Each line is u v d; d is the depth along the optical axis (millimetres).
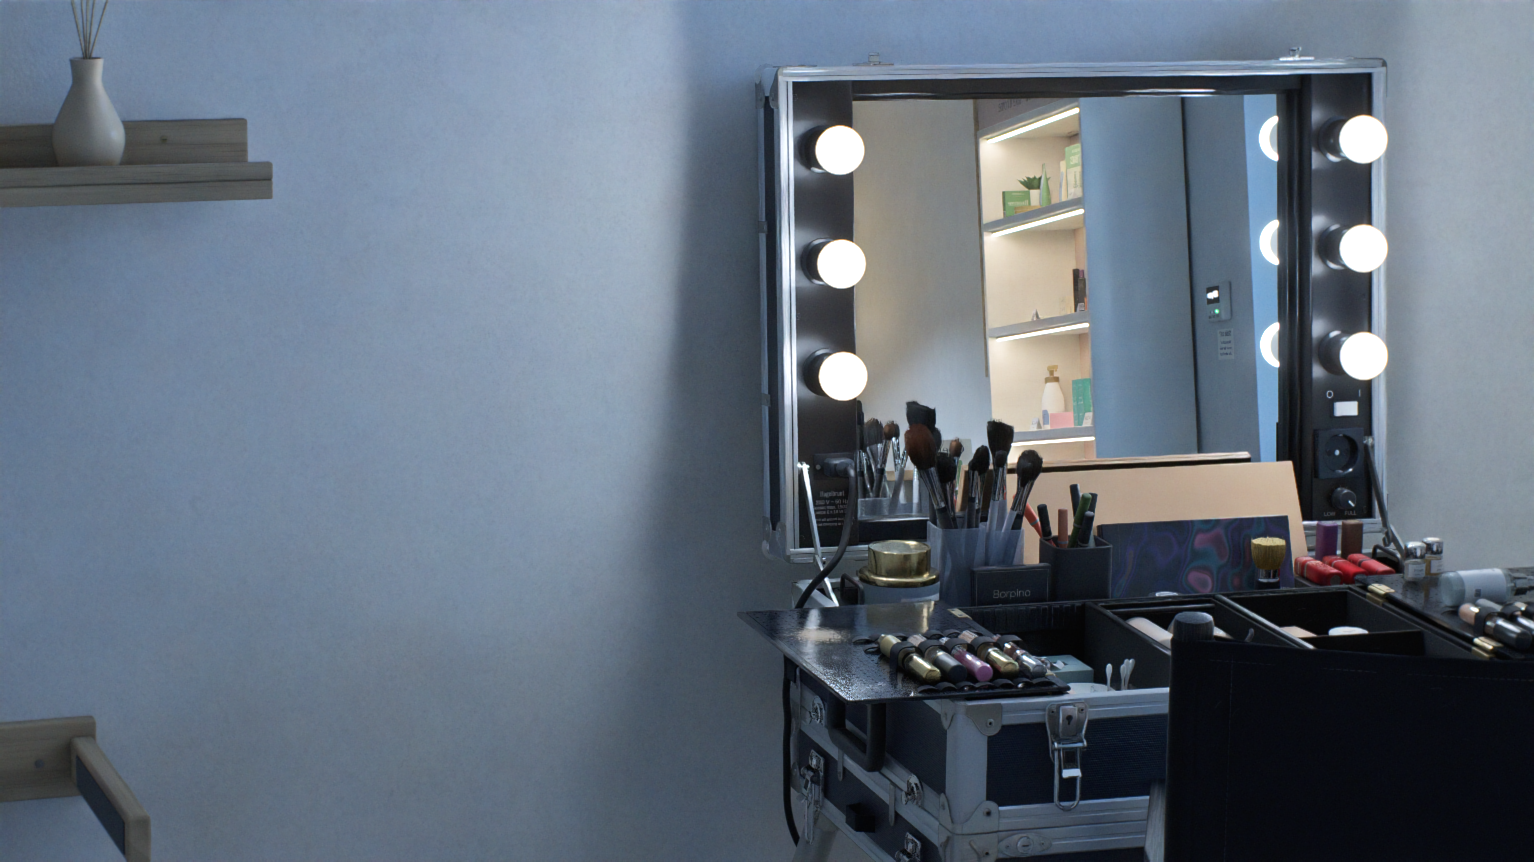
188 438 3640
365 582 3729
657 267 3777
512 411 3751
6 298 3554
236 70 3592
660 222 3769
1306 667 2764
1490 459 4159
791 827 3742
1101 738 3297
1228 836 2809
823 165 3641
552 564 3795
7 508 3591
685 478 3828
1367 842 2794
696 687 3875
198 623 3677
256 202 3622
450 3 3653
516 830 3834
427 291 3697
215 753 3707
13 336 3563
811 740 3664
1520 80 4085
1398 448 4115
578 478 3788
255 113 3606
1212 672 2777
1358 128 3788
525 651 3802
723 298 3807
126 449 3621
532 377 3752
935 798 3316
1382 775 2780
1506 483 4172
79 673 3645
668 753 3877
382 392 3700
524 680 3807
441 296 3703
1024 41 3872
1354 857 2798
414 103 3658
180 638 3673
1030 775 3283
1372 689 2764
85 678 3648
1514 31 4072
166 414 3628
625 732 3856
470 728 3796
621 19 3717
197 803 3710
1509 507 4179
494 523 3765
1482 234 4104
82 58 3489
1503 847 2783
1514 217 4114
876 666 3350
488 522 3763
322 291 3660
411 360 3704
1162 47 3928
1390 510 4126
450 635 3771
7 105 3522
